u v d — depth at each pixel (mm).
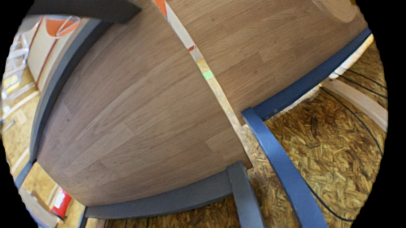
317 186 210
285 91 417
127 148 291
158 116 258
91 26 139
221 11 324
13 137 1181
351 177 147
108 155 302
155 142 284
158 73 223
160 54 209
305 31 336
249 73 408
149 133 274
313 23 317
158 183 351
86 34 143
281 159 249
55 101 225
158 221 379
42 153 316
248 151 440
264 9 316
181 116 259
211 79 1229
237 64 395
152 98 241
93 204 464
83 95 230
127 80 224
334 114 301
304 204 147
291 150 339
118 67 213
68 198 759
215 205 345
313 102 400
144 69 218
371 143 136
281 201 248
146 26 187
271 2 302
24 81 1872
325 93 382
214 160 314
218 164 322
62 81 189
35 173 1547
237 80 417
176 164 316
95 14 97
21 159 1251
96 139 279
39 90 2487
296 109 437
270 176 323
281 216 217
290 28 337
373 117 155
